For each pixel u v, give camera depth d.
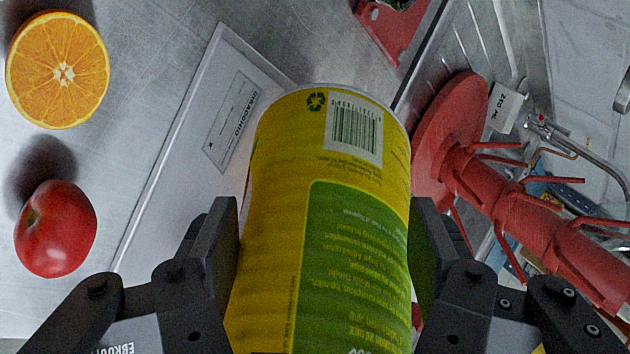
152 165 0.424
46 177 0.355
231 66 0.392
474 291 0.100
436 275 0.115
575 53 0.893
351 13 0.535
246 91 0.373
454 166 0.847
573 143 1.168
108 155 0.387
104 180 0.394
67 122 0.318
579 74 0.955
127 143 0.395
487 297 0.098
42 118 0.304
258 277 0.140
